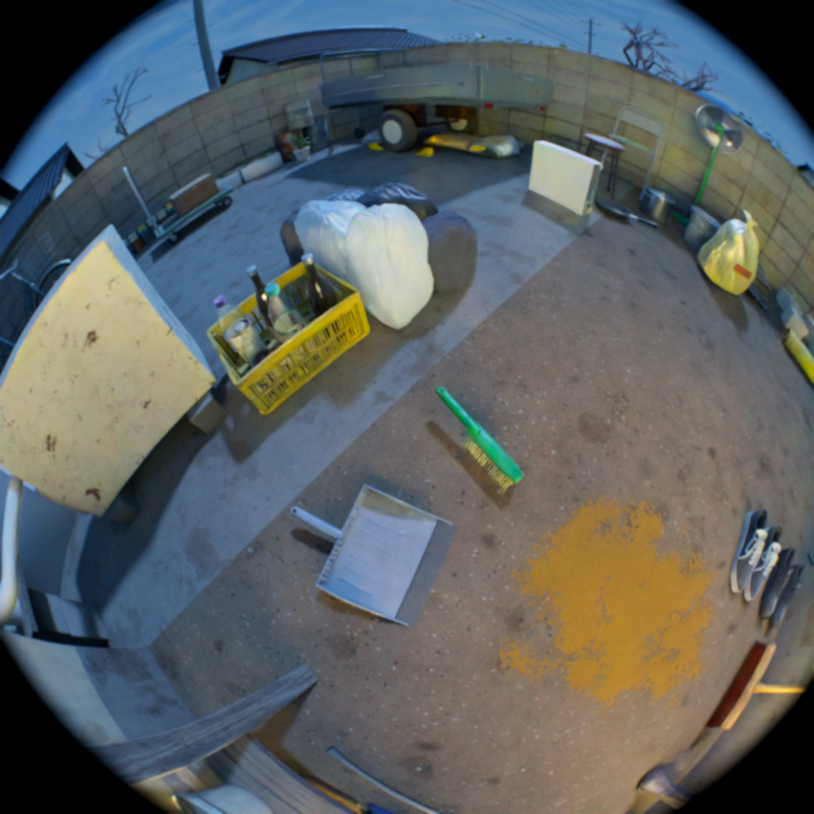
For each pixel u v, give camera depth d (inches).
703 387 28.86
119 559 21.52
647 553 20.62
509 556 22.58
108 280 13.31
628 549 21.21
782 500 18.48
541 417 28.66
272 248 49.15
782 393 26.64
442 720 15.34
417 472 26.81
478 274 39.94
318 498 26.01
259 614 20.46
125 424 20.84
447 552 23.18
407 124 66.39
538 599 20.44
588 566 21.03
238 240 54.07
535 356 32.34
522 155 76.09
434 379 31.55
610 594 19.46
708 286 40.23
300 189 66.61
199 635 18.55
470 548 23.21
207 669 16.59
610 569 20.59
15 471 7.97
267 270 45.11
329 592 20.21
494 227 47.01
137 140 40.34
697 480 23.27
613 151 49.25
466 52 60.00
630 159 62.32
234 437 29.55
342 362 33.45
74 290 10.72
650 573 19.61
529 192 56.51
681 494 22.92
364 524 24.60
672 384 29.44
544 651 17.90
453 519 24.54
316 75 71.03
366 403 30.62
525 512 24.32
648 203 51.84
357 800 8.79
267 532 24.45
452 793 9.88
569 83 51.94
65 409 13.65
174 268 53.69
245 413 30.98
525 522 23.88
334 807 4.74
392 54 73.68
